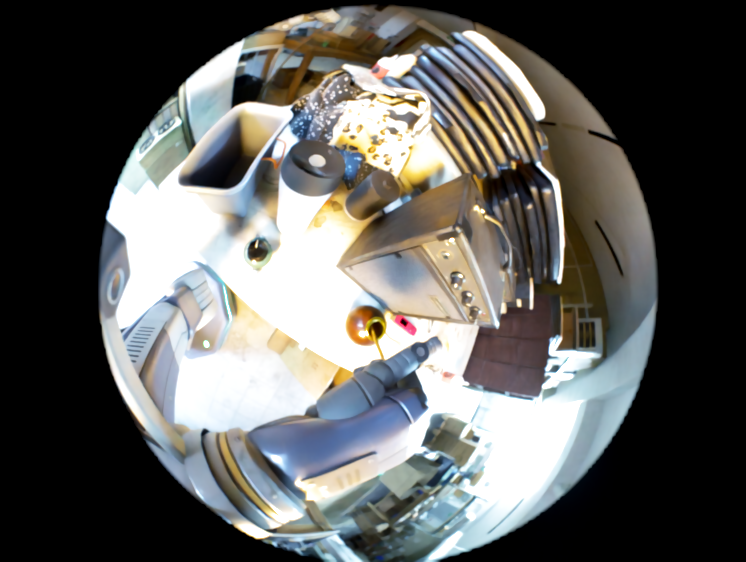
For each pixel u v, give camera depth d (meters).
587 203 0.743
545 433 1.227
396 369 0.092
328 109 0.217
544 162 1.682
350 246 0.371
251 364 0.762
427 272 0.200
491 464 1.785
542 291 1.750
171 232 0.388
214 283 0.508
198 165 0.080
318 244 0.325
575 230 1.441
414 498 1.117
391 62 0.156
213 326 0.489
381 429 0.056
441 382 0.610
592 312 0.793
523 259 0.553
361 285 0.359
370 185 0.257
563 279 1.469
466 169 0.421
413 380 0.096
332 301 0.341
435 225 0.144
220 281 0.559
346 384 0.076
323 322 0.326
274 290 0.268
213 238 0.187
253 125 0.134
